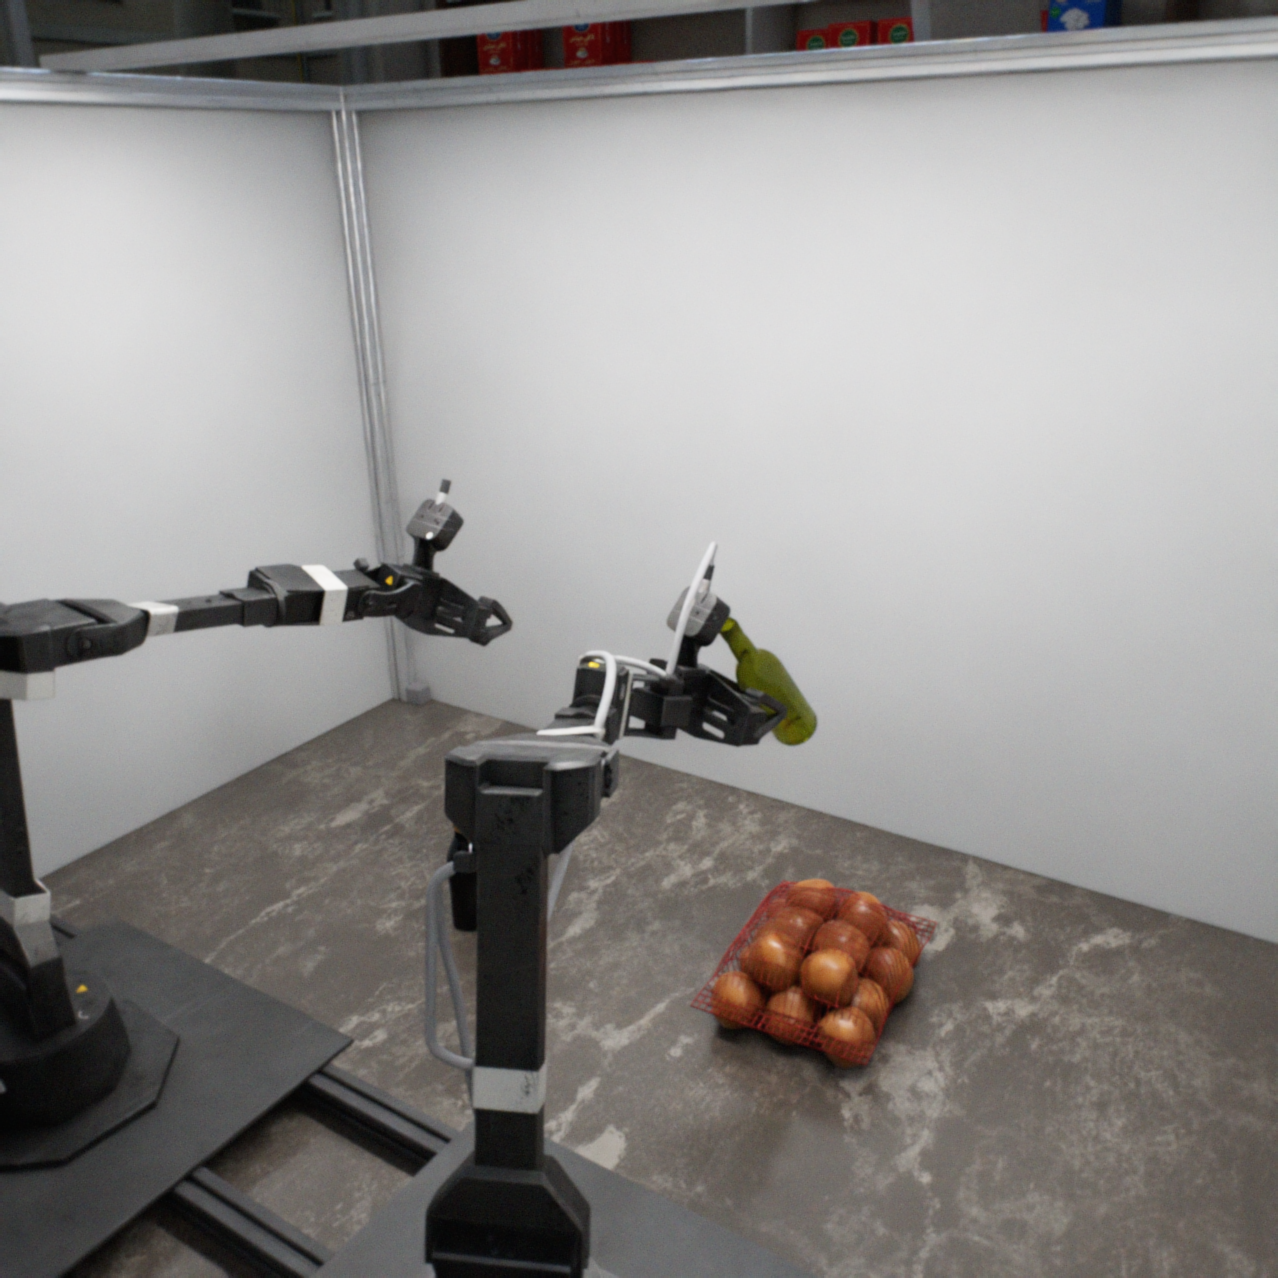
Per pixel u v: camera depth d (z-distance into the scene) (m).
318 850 1.504
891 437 1.341
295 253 1.602
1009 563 1.312
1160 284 1.139
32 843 1.439
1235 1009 1.190
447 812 0.741
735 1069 1.126
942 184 1.220
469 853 0.740
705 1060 1.138
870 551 1.402
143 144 1.389
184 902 1.402
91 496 1.418
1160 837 1.319
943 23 1.324
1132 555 1.236
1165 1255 0.926
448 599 1.293
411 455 1.769
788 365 1.382
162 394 1.472
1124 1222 0.955
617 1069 1.129
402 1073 1.130
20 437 1.331
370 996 1.236
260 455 1.616
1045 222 1.177
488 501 1.714
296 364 1.639
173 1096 1.058
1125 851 1.348
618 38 3.244
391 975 1.267
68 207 1.328
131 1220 0.938
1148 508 1.212
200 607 1.057
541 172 1.482
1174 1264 0.918
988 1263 0.923
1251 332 1.109
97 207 1.356
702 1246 0.900
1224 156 1.076
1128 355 1.175
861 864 1.448
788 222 1.325
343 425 1.732
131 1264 0.938
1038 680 1.338
